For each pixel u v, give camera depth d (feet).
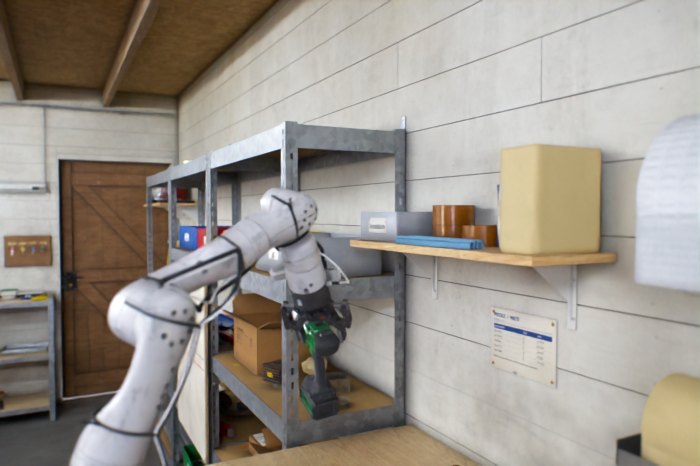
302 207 3.217
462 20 4.945
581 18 3.833
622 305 3.591
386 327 6.174
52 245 14.978
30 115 14.651
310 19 7.855
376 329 6.369
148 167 16.324
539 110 4.177
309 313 3.760
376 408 5.701
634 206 3.505
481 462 4.819
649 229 2.449
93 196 15.632
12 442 12.655
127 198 16.094
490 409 4.708
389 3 6.009
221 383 10.583
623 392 3.595
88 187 15.568
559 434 4.061
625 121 3.549
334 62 7.208
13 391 14.677
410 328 5.755
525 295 4.355
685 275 2.313
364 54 6.510
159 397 2.584
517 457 4.439
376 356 6.380
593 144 3.763
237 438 8.265
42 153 14.802
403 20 5.775
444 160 5.205
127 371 16.181
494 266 4.635
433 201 5.368
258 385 6.450
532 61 4.229
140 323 2.498
